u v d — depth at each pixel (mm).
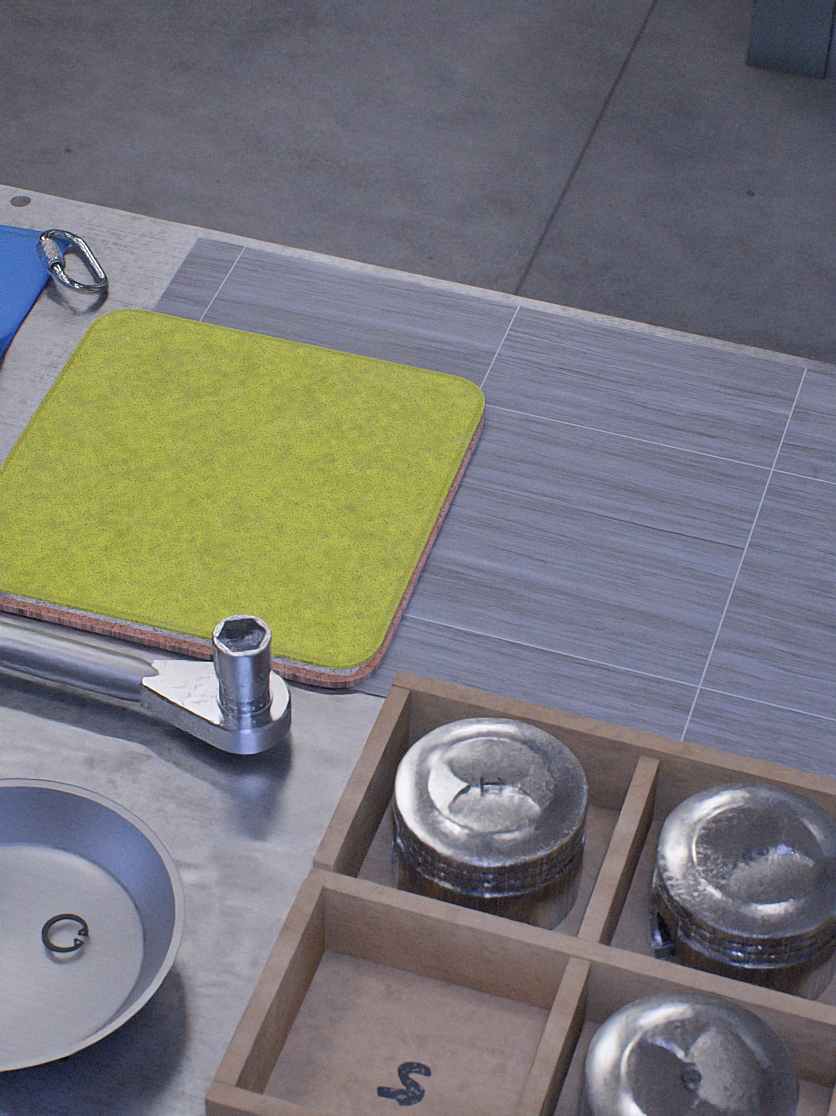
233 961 1091
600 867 1119
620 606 1244
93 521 1271
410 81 3110
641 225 2914
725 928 1027
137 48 3149
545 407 1347
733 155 3014
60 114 3047
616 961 1031
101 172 2967
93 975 1071
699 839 1056
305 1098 1032
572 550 1271
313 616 1227
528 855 1051
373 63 3136
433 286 1419
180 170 2972
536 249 2879
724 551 1273
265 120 3046
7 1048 1044
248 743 1157
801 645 1228
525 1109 982
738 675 1213
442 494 1289
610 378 1365
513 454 1321
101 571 1246
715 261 2870
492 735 1095
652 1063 977
